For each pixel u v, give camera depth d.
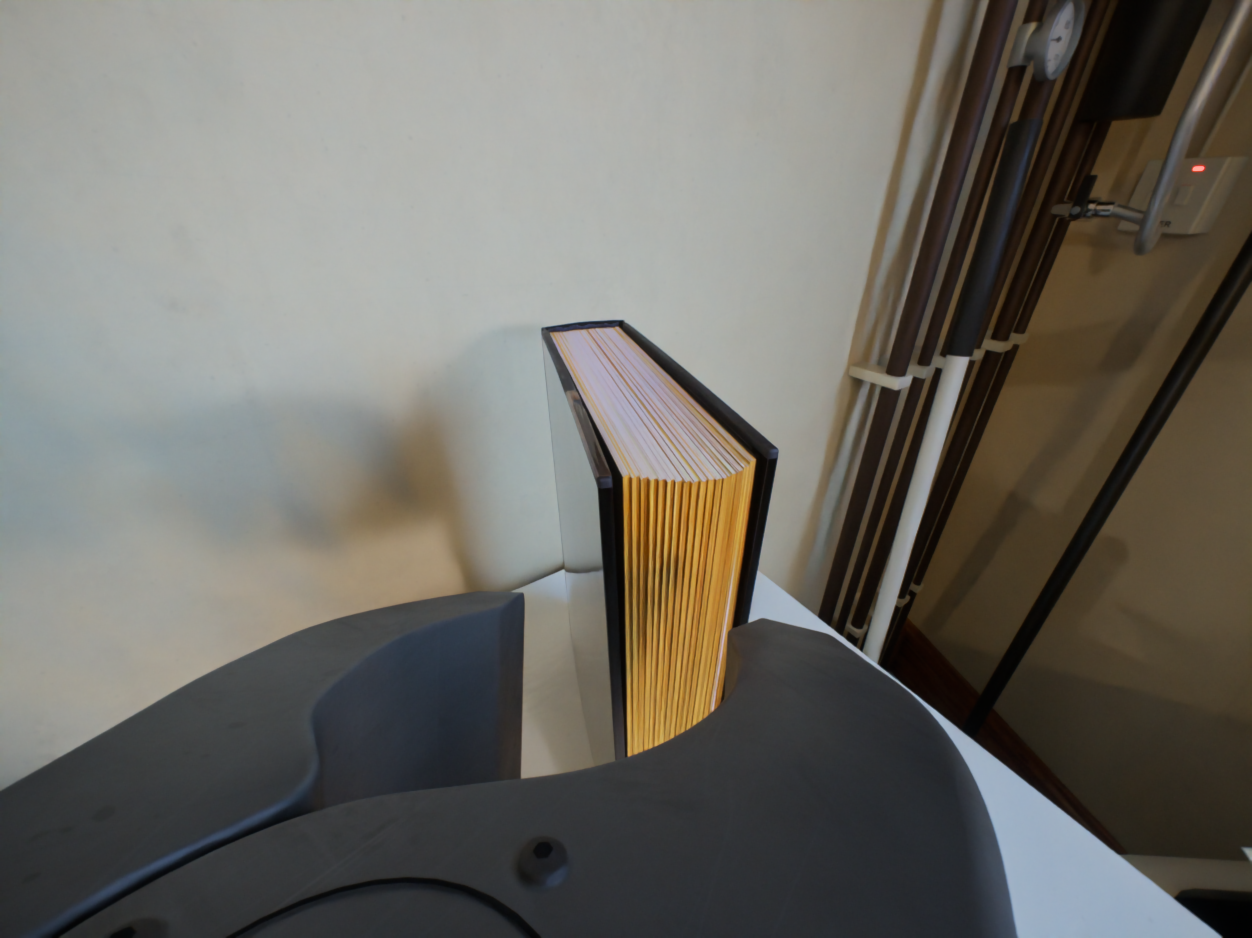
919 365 0.587
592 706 0.239
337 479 0.325
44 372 0.231
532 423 0.388
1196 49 0.603
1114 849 0.793
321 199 0.258
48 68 0.195
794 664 0.068
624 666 0.163
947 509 0.859
